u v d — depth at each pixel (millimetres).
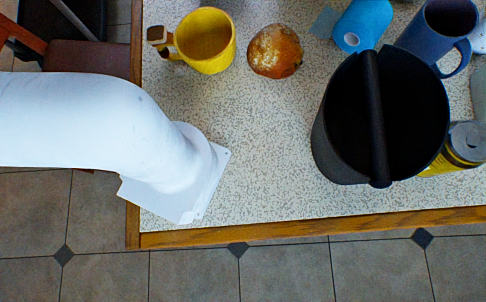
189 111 480
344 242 1114
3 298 1144
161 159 258
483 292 1042
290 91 478
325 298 1070
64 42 854
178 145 292
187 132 391
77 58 830
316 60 489
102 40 1210
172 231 434
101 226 1189
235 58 500
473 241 1085
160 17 531
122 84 199
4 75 199
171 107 484
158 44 447
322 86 476
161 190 373
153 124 215
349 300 1063
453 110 452
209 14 461
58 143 186
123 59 820
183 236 431
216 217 435
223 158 451
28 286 1149
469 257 1073
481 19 415
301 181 440
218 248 1138
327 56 489
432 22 447
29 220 1215
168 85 495
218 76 493
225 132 467
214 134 468
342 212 425
